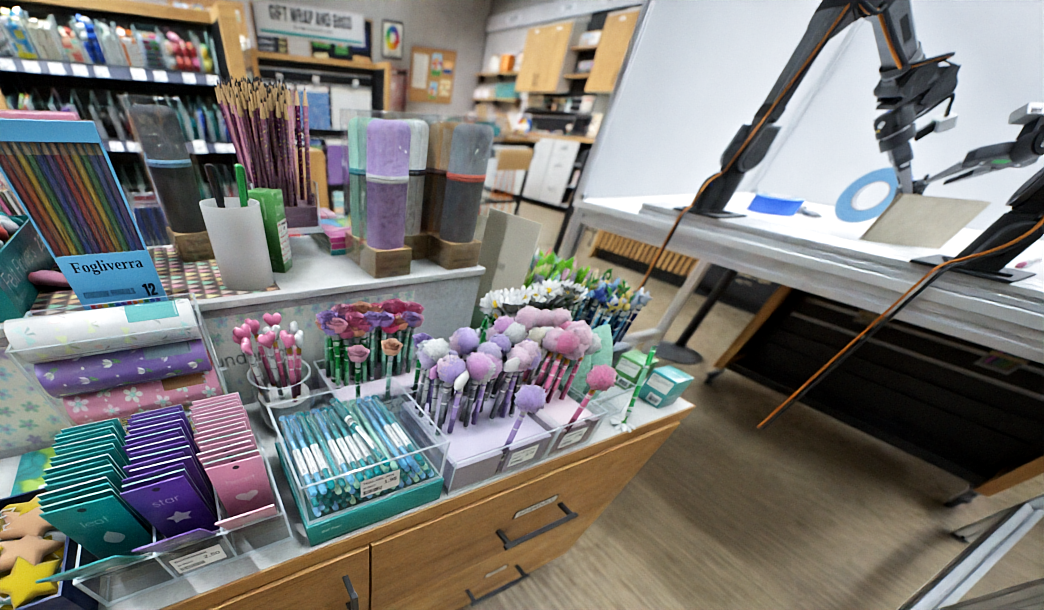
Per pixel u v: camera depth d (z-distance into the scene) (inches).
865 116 51.16
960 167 31.80
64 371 14.93
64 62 54.25
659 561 48.25
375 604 25.54
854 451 66.86
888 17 28.82
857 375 66.11
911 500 58.40
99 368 15.37
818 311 67.78
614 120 45.20
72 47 53.75
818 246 31.91
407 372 24.88
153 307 15.07
